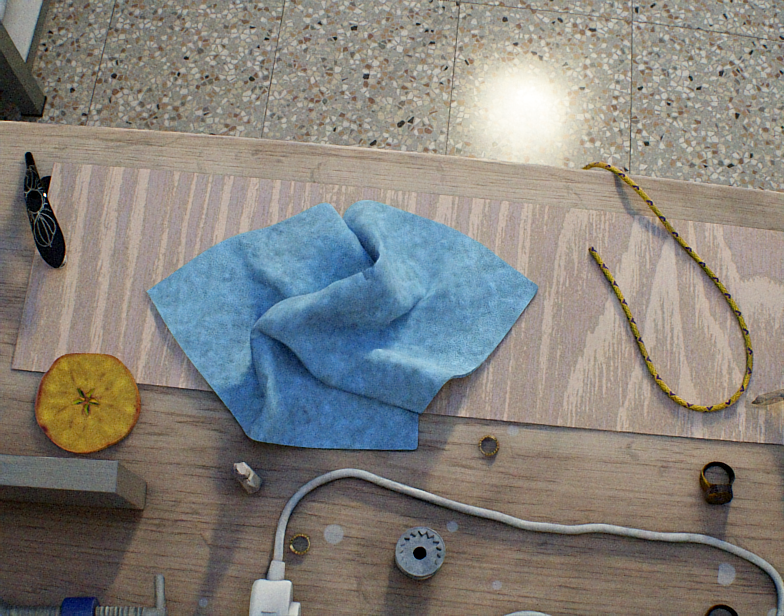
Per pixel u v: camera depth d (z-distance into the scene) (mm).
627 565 734
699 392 769
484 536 740
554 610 725
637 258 798
